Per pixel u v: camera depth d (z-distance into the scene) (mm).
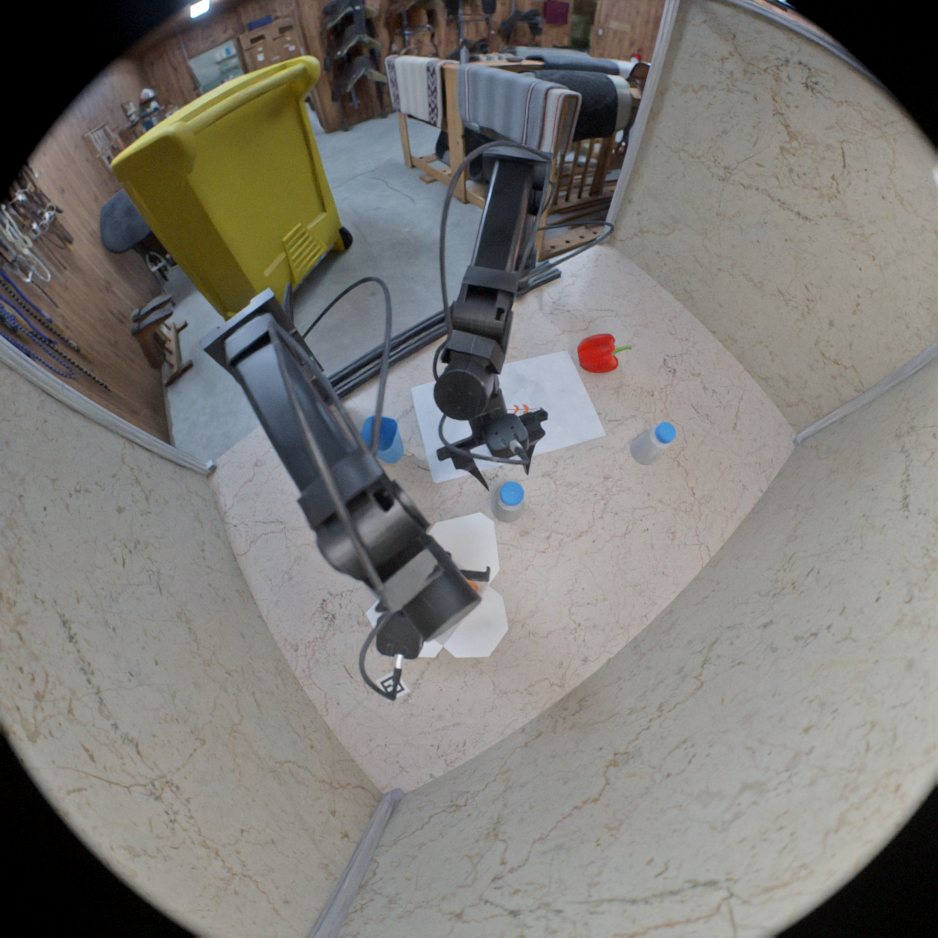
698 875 96
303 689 518
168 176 671
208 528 556
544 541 617
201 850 124
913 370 322
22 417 179
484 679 539
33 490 181
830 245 374
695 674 335
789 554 381
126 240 1153
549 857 191
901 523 204
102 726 137
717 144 427
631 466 664
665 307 806
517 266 717
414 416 693
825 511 373
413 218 2039
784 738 158
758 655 275
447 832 298
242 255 1183
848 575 240
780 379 667
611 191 2197
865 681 131
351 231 2008
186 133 525
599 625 569
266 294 259
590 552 611
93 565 245
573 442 676
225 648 408
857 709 119
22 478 166
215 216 937
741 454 676
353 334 1698
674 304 812
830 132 212
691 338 775
